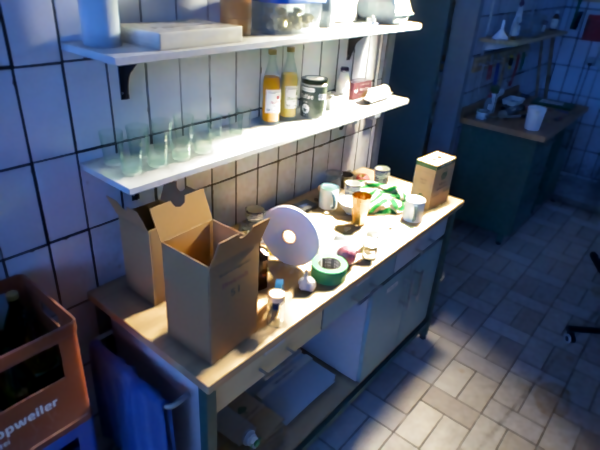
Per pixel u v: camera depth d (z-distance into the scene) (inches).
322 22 72.71
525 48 162.11
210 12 63.31
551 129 134.90
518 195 138.41
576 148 195.35
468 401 93.87
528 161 133.73
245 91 72.82
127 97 57.88
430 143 145.22
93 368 61.87
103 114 56.80
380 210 86.09
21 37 47.66
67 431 52.03
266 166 82.46
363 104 86.81
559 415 92.37
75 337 48.92
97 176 54.66
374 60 96.72
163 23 55.08
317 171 94.74
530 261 140.52
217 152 61.91
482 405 93.22
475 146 141.72
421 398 93.91
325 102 76.97
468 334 111.08
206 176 72.64
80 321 64.28
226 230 54.53
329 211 86.19
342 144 98.27
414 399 93.49
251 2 60.83
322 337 90.46
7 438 46.84
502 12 138.62
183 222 52.74
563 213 169.98
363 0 82.97
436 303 120.43
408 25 82.80
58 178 55.30
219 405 55.59
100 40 48.60
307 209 85.35
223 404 56.16
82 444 54.55
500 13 137.98
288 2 61.54
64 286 60.66
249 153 63.32
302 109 77.08
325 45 83.46
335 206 86.77
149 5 56.58
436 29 131.44
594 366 104.37
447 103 138.02
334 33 68.60
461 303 121.17
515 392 96.58
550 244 149.97
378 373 92.60
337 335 87.67
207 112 68.60
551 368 103.04
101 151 58.20
